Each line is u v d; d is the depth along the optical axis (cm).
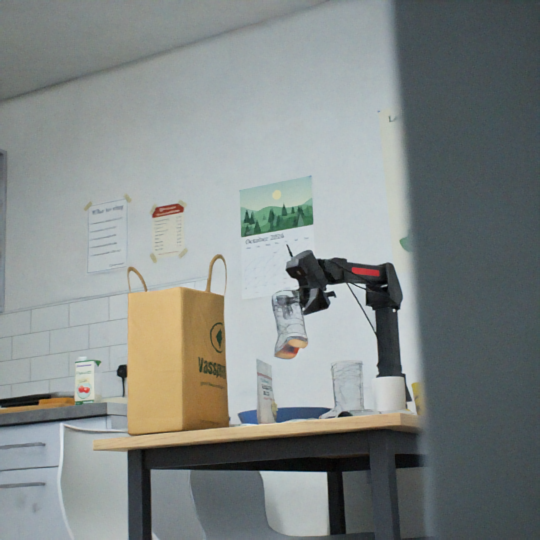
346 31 359.0
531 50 15.8
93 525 255.8
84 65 408.7
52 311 401.5
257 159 367.6
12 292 415.0
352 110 351.8
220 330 232.1
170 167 386.6
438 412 15.5
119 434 277.4
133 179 394.5
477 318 15.5
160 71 397.9
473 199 15.9
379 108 346.7
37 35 381.4
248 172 368.5
